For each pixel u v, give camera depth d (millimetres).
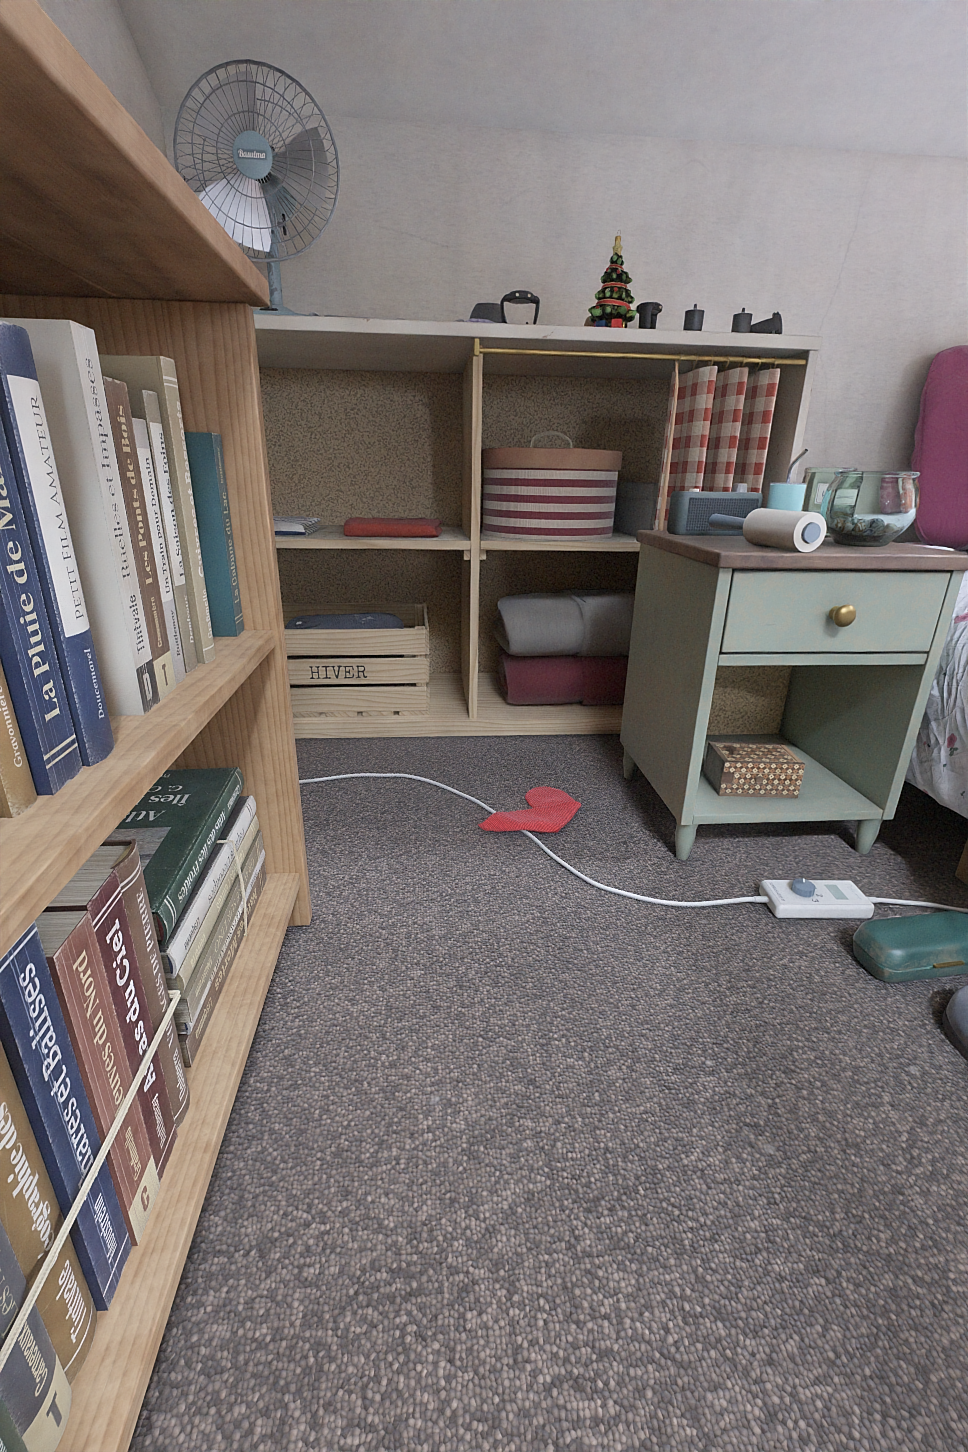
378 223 1397
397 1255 484
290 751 742
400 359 1336
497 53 1210
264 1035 672
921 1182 541
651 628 1068
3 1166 294
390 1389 413
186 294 556
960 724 881
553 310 1485
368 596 1678
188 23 1150
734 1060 653
